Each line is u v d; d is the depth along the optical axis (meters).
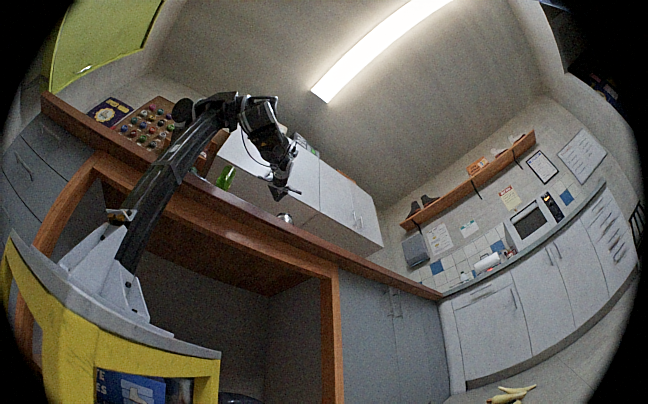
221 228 0.571
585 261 0.462
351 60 1.496
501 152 1.680
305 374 0.680
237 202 0.588
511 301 0.937
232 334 0.911
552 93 0.984
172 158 0.359
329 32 1.329
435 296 1.356
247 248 0.611
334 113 2.001
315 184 1.627
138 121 1.026
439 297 1.396
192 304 0.856
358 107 1.939
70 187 0.246
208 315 0.884
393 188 2.825
